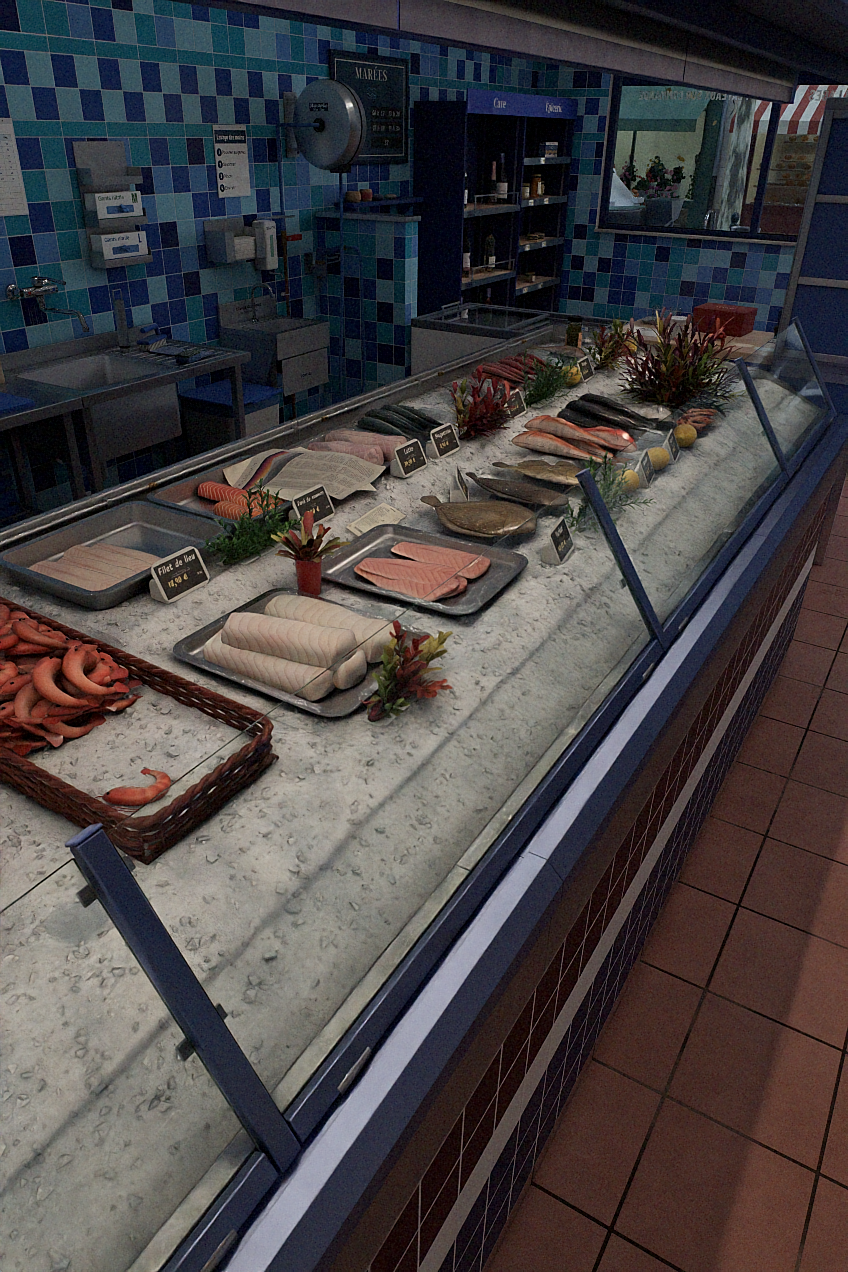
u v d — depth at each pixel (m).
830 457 2.485
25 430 3.382
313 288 4.785
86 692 1.075
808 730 2.887
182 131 3.767
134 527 1.650
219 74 3.850
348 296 4.753
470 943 0.952
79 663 1.091
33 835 0.960
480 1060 0.992
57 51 3.197
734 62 2.091
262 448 1.996
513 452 2.182
